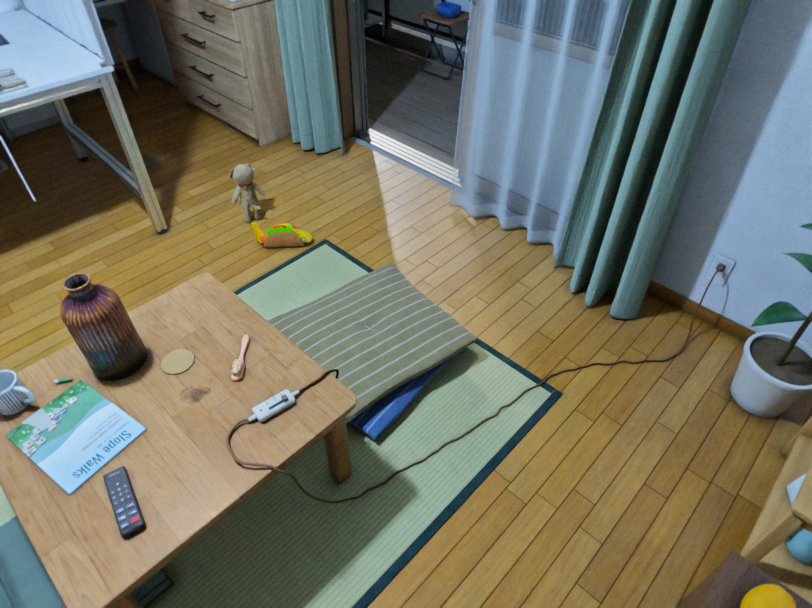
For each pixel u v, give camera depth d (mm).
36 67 2052
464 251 2519
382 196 2843
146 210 2739
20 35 2313
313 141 3147
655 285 2283
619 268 2230
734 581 1089
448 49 4184
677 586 1474
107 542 1152
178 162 3082
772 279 1936
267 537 1561
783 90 1626
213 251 2505
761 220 1861
